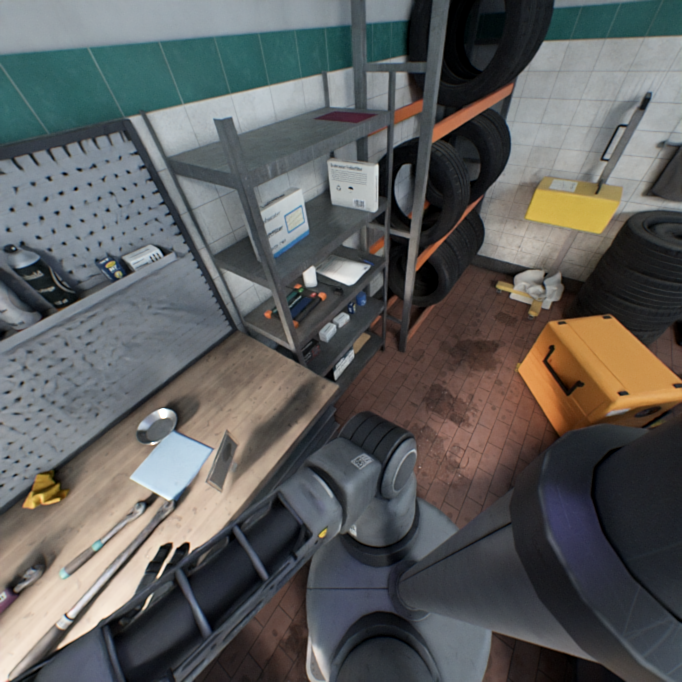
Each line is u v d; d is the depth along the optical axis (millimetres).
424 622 519
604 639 61
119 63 804
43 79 709
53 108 740
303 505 390
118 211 913
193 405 1218
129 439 1130
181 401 1235
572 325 1843
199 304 1277
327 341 1879
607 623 58
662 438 56
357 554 572
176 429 1148
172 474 1030
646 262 1928
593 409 1626
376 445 492
